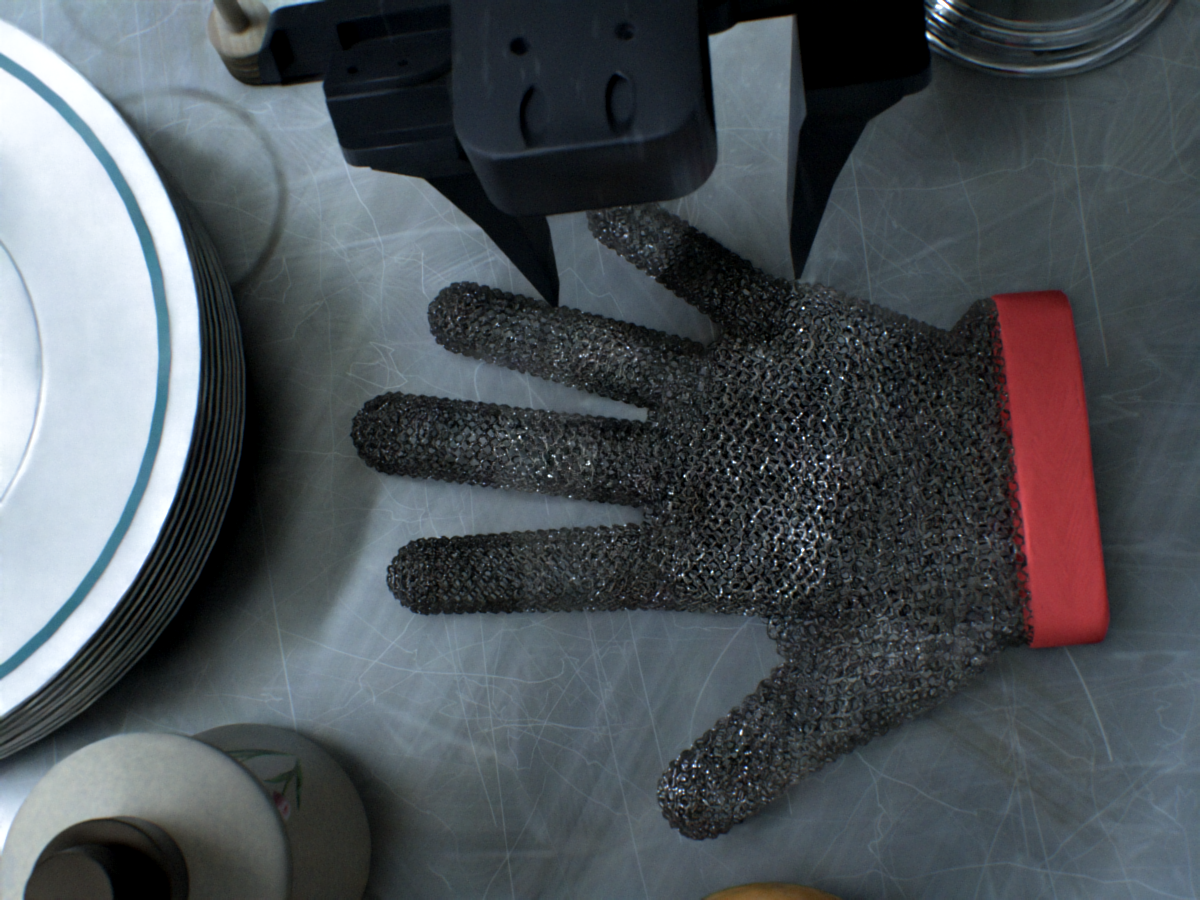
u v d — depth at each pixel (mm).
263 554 550
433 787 537
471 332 556
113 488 482
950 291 557
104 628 480
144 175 494
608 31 334
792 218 455
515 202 346
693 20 332
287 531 551
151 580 488
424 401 542
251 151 571
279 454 555
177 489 478
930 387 525
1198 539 542
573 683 541
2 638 476
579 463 532
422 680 542
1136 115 564
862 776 534
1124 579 541
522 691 541
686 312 558
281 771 485
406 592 531
